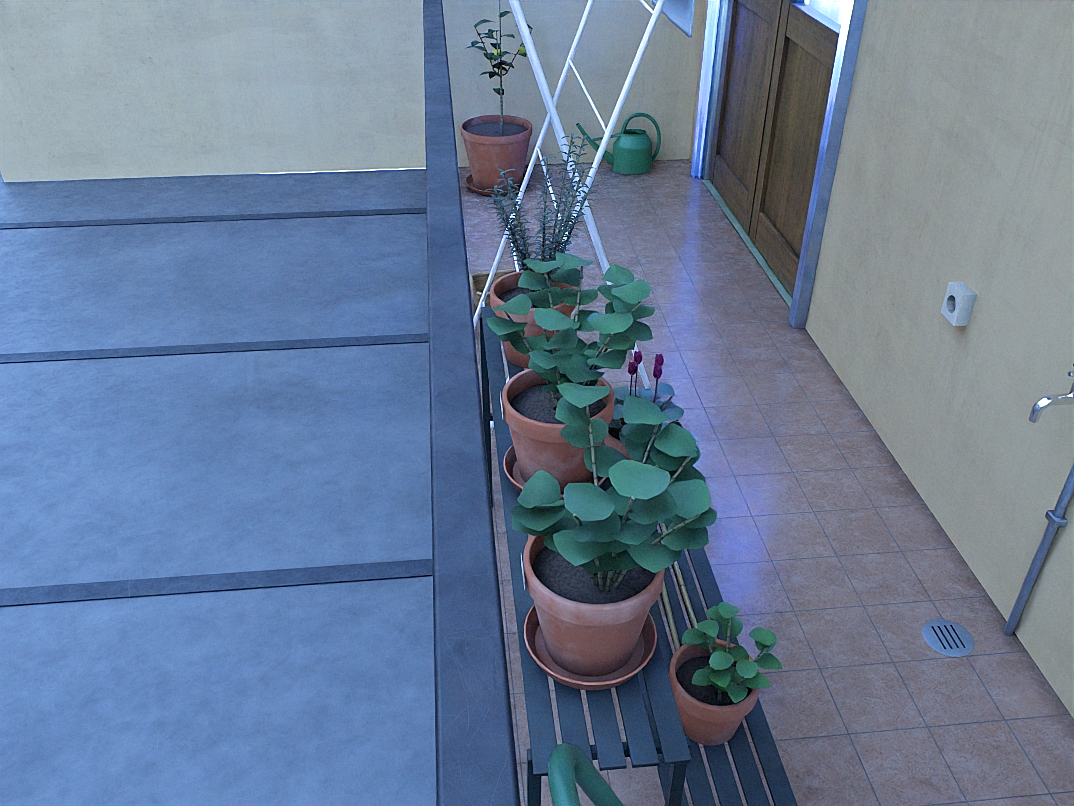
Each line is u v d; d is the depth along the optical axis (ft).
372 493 7.397
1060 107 5.464
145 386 8.660
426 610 6.373
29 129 12.514
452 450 2.183
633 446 3.579
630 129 13.129
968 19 6.353
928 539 6.965
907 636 6.187
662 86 13.068
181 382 8.718
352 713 5.679
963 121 6.483
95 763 5.389
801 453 7.834
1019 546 6.107
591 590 3.614
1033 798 5.217
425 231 11.565
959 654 6.057
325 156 13.133
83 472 7.605
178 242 11.276
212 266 10.739
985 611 6.372
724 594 6.496
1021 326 5.954
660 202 12.341
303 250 11.101
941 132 6.775
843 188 8.484
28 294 10.158
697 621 5.122
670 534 3.334
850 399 8.506
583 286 10.339
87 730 5.573
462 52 12.532
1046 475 5.786
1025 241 5.865
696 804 4.218
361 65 12.492
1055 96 5.503
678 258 10.936
